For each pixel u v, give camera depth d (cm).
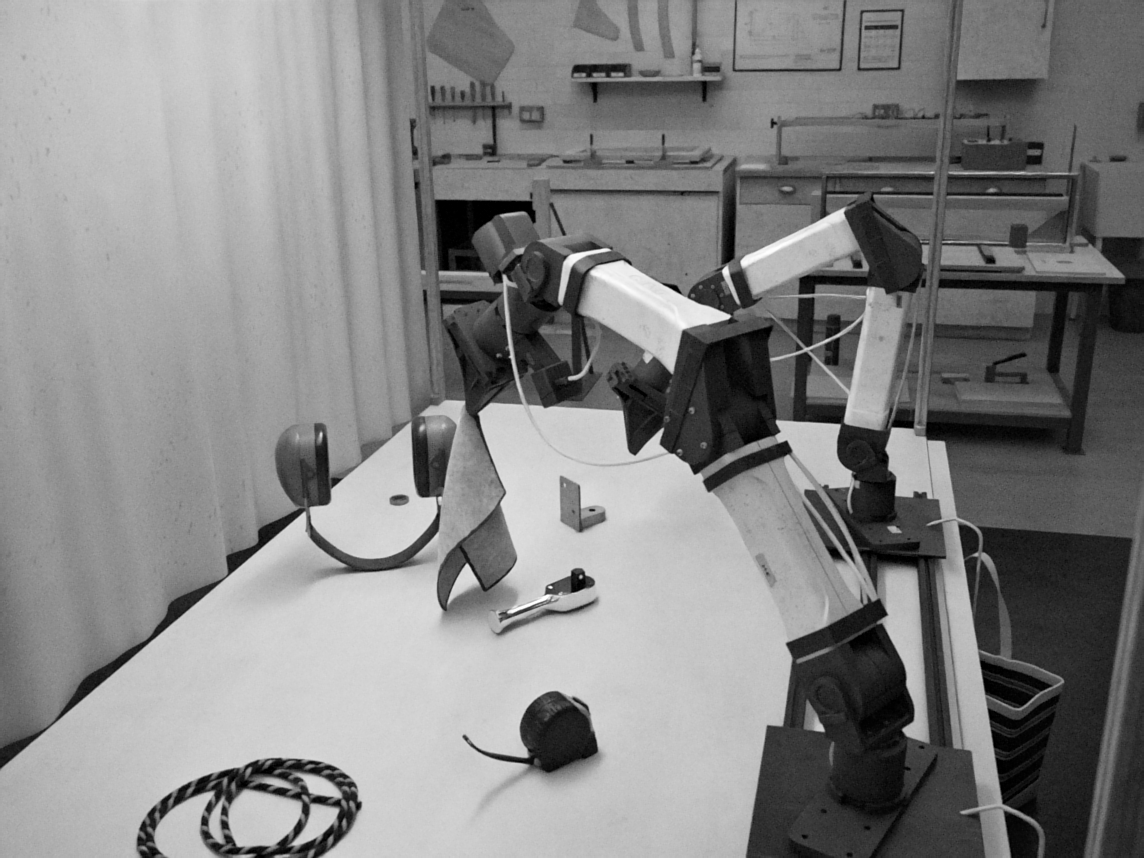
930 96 638.8
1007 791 237.5
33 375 119.0
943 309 606.4
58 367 122.3
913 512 163.1
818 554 101.1
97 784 111.5
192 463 146.6
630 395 159.6
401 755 114.9
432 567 155.5
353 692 126.2
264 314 163.3
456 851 101.2
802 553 100.4
